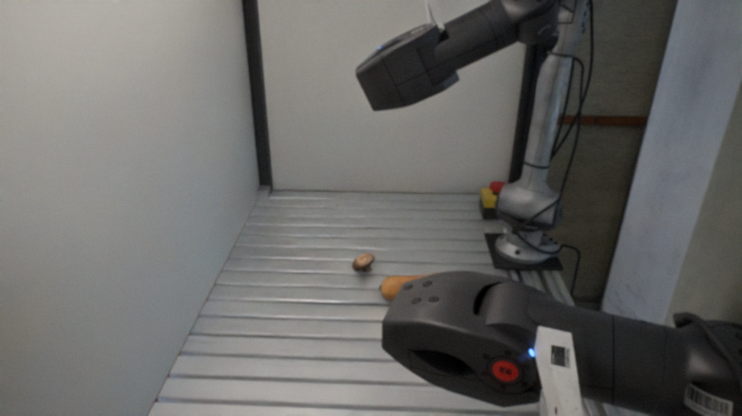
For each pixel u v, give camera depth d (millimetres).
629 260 1526
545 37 713
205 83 966
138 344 722
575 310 395
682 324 392
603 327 378
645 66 1757
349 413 758
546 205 996
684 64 1262
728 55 1098
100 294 622
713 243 1223
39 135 507
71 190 560
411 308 421
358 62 1267
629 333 373
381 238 1206
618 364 364
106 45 624
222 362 848
